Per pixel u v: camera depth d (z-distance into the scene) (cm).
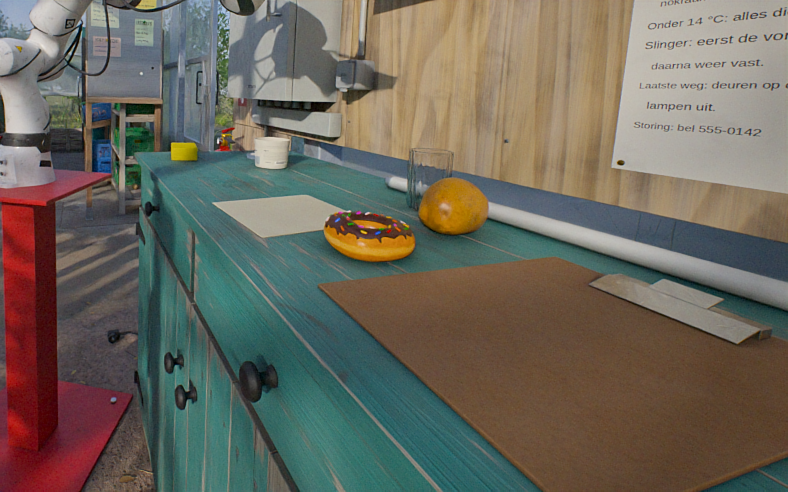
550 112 61.6
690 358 29.4
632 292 38.2
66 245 273.2
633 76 52.4
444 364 27.9
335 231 47.1
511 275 42.5
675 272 43.5
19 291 112.1
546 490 19.1
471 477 20.0
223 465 51.9
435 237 54.6
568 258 48.5
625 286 39.1
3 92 104.9
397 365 28.2
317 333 31.7
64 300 202.5
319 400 31.3
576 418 23.5
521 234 56.8
